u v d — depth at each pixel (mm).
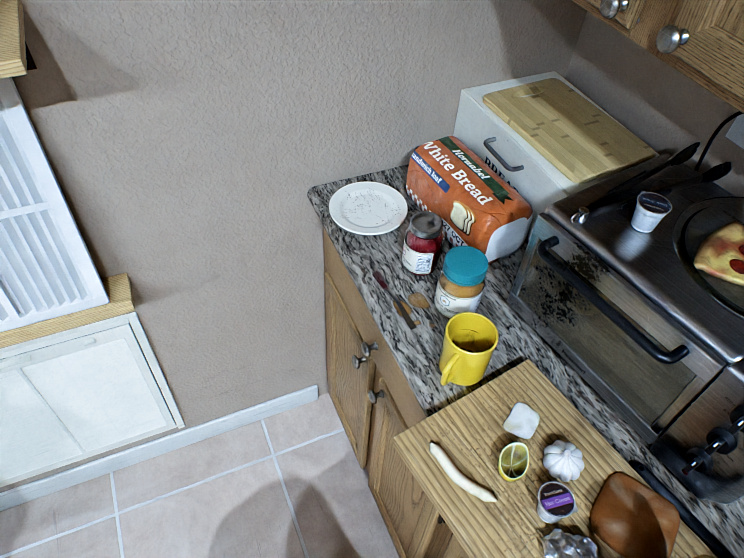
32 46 826
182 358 1479
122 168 1022
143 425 1611
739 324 700
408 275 1069
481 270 922
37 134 919
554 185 1005
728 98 646
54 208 969
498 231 1014
